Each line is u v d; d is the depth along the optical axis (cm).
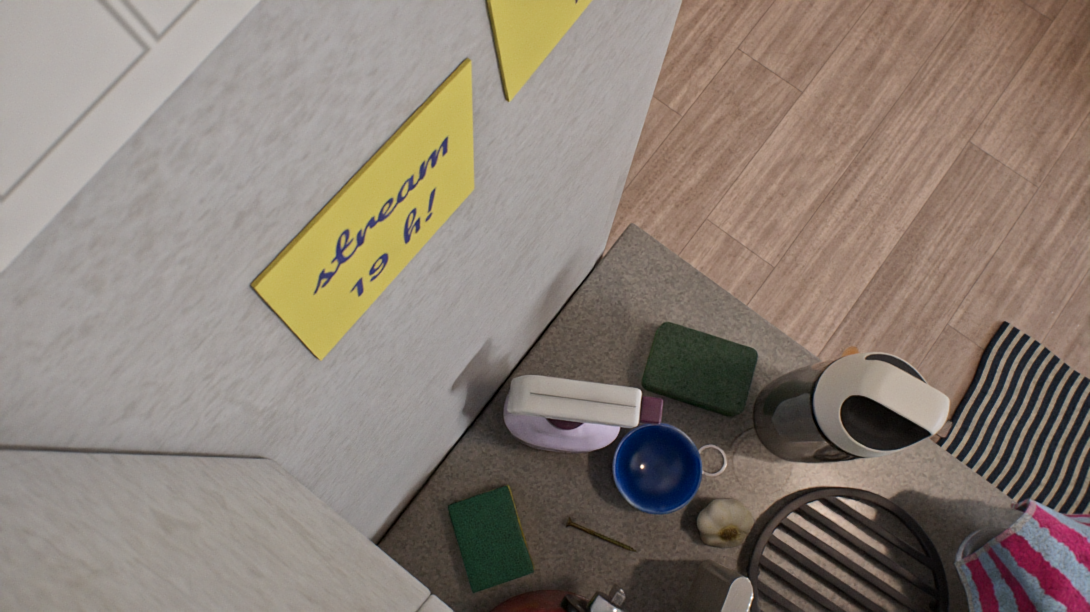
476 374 57.5
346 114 16.4
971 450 164.0
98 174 11.4
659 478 73.1
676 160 178.2
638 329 77.5
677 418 75.7
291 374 23.8
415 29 16.6
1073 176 178.0
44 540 11.5
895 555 73.1
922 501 74.2
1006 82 182.8
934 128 180.2
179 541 14.9
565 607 63.5
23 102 9.2
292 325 20.9
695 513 73.8
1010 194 177.0
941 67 183.5
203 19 10.8
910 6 186.9
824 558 73.0
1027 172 178.1
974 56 184.2
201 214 14.2
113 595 11.5
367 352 29.3
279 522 20.6
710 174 177.5
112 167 11.5
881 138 179.6
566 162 37.3
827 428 57.7
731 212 175.6
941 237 174.7
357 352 28.2
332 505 42.8
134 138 11.5
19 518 11.5
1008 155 179.0
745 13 186.2
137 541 13.6
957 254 173.9
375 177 19.3
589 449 63.0
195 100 12.1
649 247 79.3
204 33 11.0
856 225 175.2
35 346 12.6
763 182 177.2
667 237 174.3
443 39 18.0
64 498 13.1
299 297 20.1
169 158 12.5
